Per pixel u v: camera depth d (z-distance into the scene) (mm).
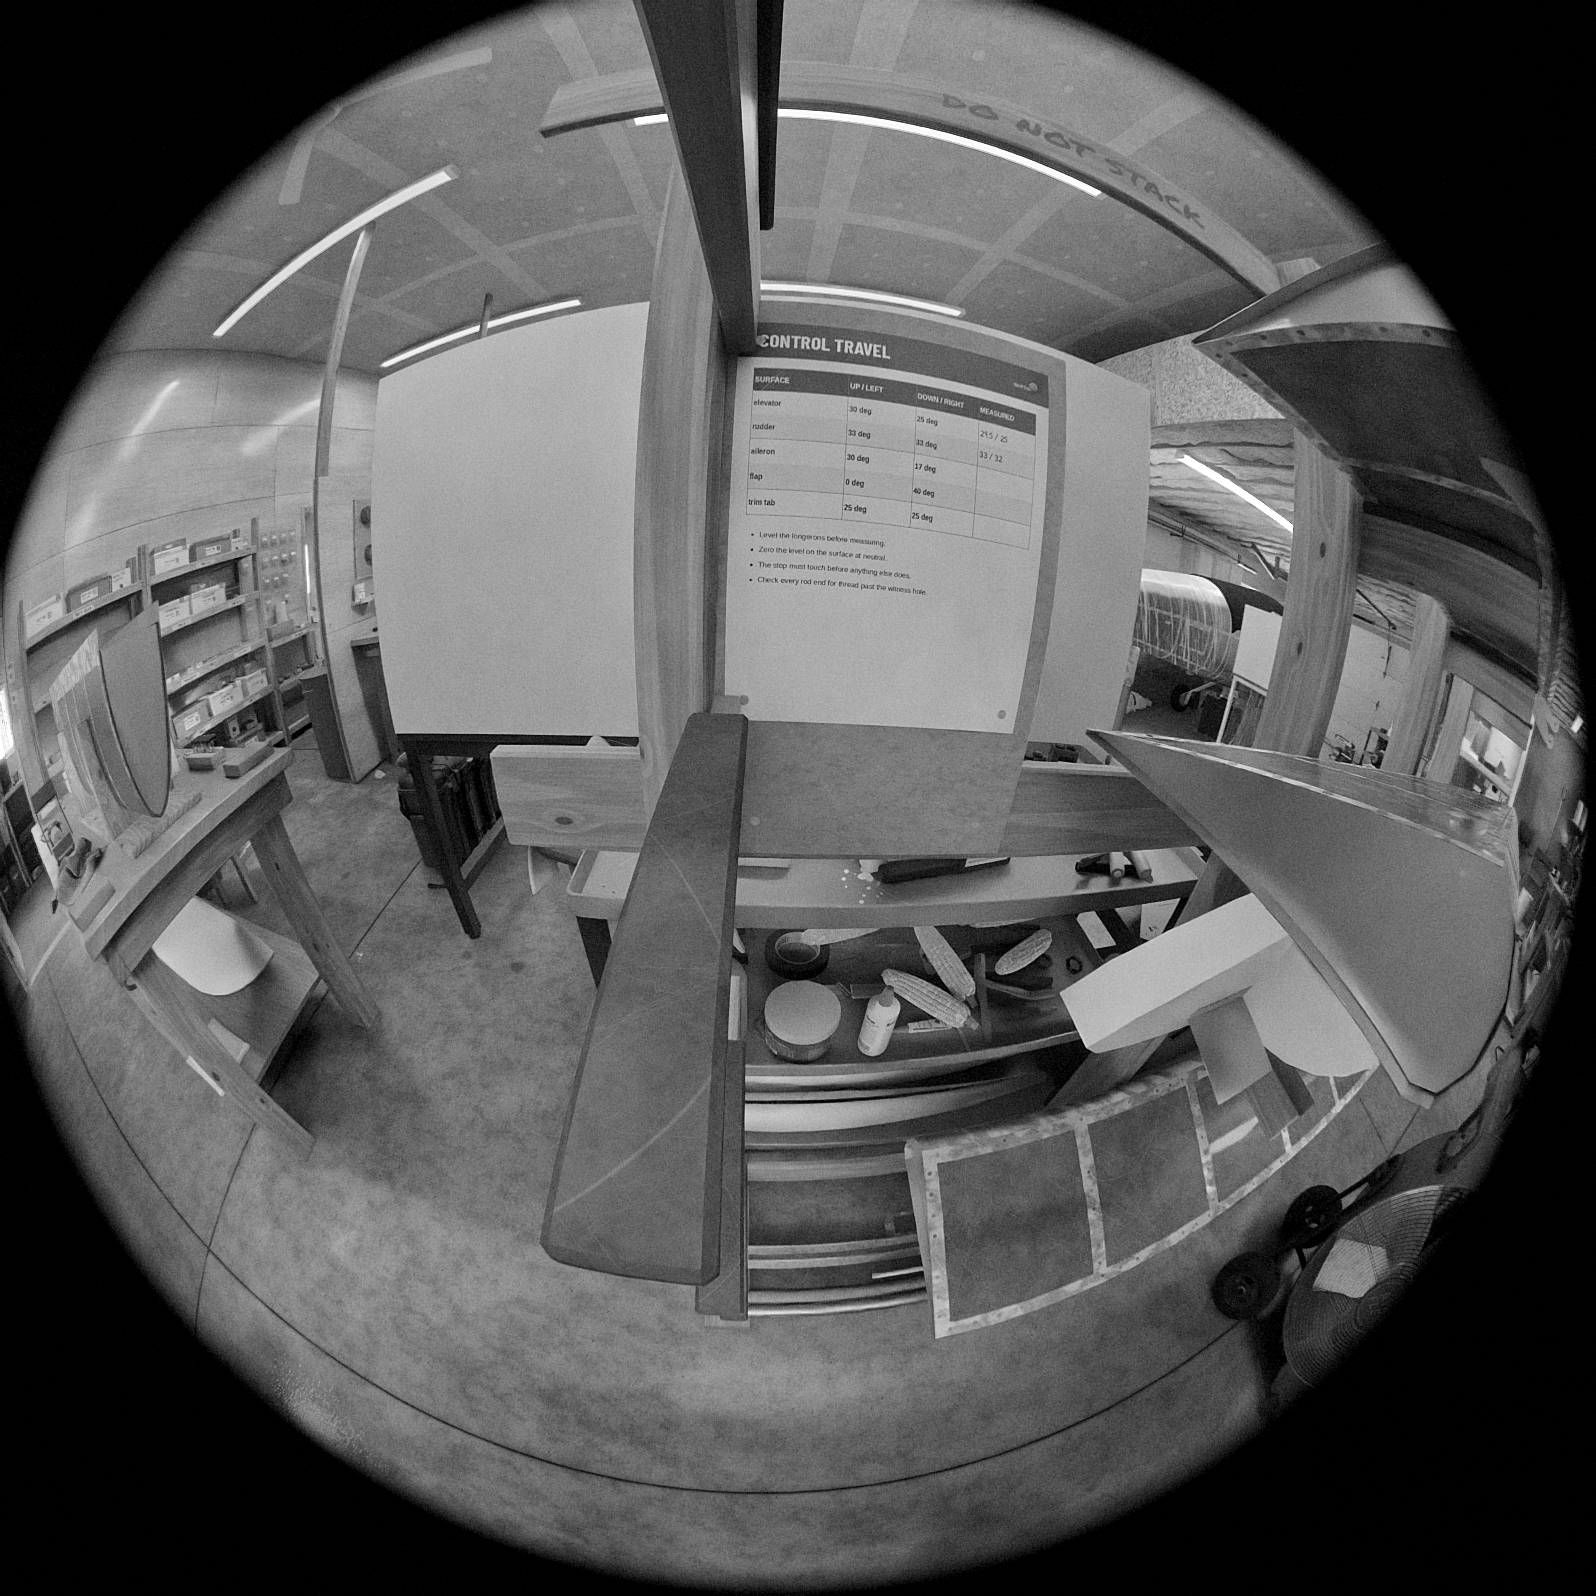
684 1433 281
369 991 1138
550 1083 1046
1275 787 139
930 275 2401
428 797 1205
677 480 225
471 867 1458
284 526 2444
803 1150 961
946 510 290
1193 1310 317
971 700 352
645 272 2492
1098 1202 393
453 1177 722
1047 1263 341
